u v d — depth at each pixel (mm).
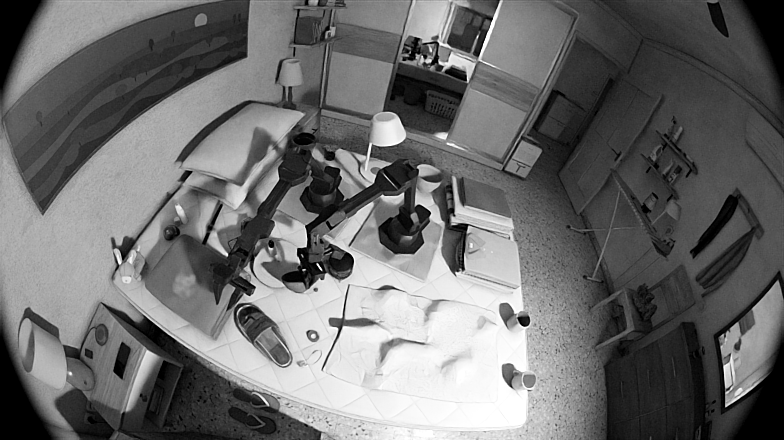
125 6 272
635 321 1214
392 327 845
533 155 2706
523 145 2653
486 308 983
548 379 1286
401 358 761
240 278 620
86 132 351
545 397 1187
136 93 542
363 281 952
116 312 601
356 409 624
